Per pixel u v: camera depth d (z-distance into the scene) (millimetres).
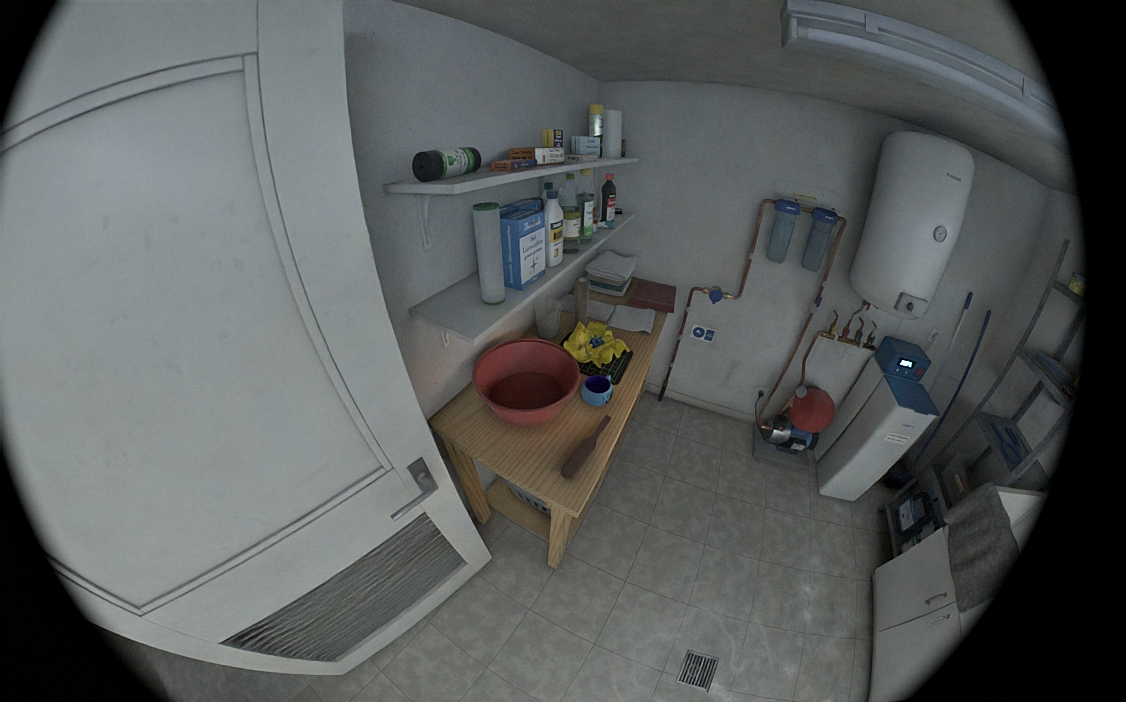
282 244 295
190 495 214
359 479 475
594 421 869
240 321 276
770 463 1369
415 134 624
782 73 735
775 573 798
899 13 165
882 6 180
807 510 1024
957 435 473
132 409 156
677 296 1701
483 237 665
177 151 169
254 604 267
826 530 876
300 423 366
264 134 239
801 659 383
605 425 815
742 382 1638
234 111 206
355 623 535
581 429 845
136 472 148
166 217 178
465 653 681
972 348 590
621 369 1071
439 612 838
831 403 1138
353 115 483
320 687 394
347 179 335
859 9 224
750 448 1503
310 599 394
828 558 740
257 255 279
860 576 566
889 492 859
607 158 1254
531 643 735
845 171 913
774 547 918
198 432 234
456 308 735
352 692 423
